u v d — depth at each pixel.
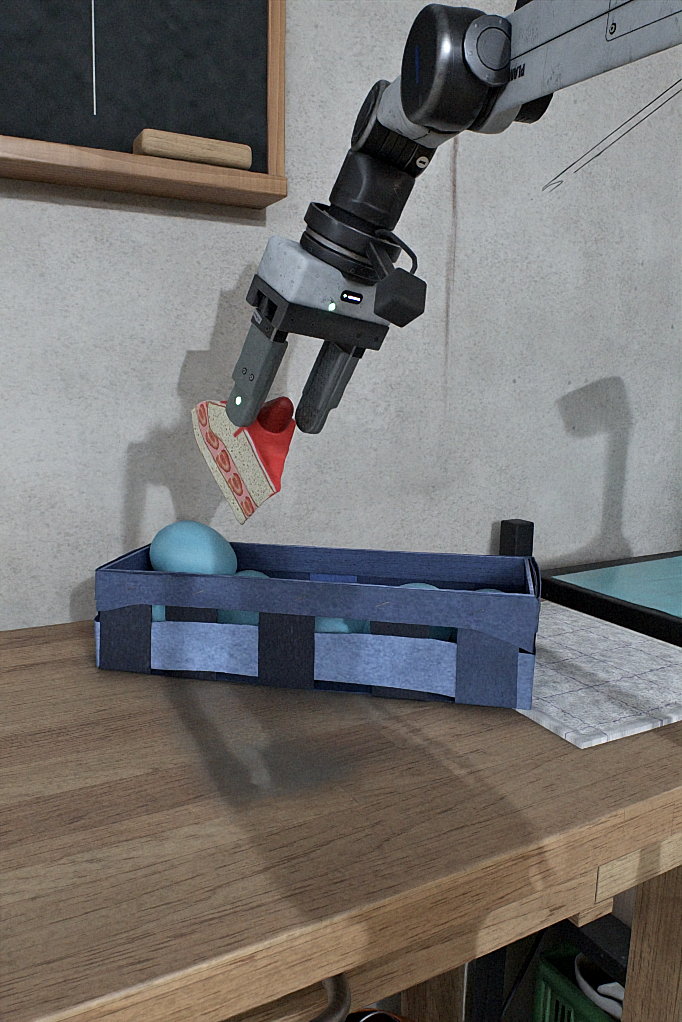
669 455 1.085
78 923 0.305
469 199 0.853
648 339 1.028
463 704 0.528
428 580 0.626
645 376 1.036
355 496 0.840
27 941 0.294
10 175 0.615
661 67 0.965
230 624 0.549
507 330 0.907
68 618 0.708
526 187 0.889
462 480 0.909
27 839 0.361
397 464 0.860
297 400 0.788
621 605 0.783
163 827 0.375
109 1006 0.269
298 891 0.328
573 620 0.709
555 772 0.435
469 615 0.502
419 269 0.835
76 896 0.322
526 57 0.352
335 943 0.315
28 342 0.655
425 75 0.375
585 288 0.958
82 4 0.625
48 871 0.338
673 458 1.091
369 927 0.323
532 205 0.897
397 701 0.531
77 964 0.283
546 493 0.979
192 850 0.356
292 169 0.746
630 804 0.401
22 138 0.574
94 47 0.635
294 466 0.798
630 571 0.917
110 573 0.560
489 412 0.913
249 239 0.737
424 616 0.512
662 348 1.044
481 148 0.850
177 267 0.707
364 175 0.479
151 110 0.666
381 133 0.464
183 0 0.664
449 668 0.515
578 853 0.383
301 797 0.405
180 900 0.321
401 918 0.331
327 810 0.393
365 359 0.820
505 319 0.903
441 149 0.825
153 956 0.288
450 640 0.635
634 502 1.064
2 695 0.528
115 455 0.706
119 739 0.467
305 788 0.414
